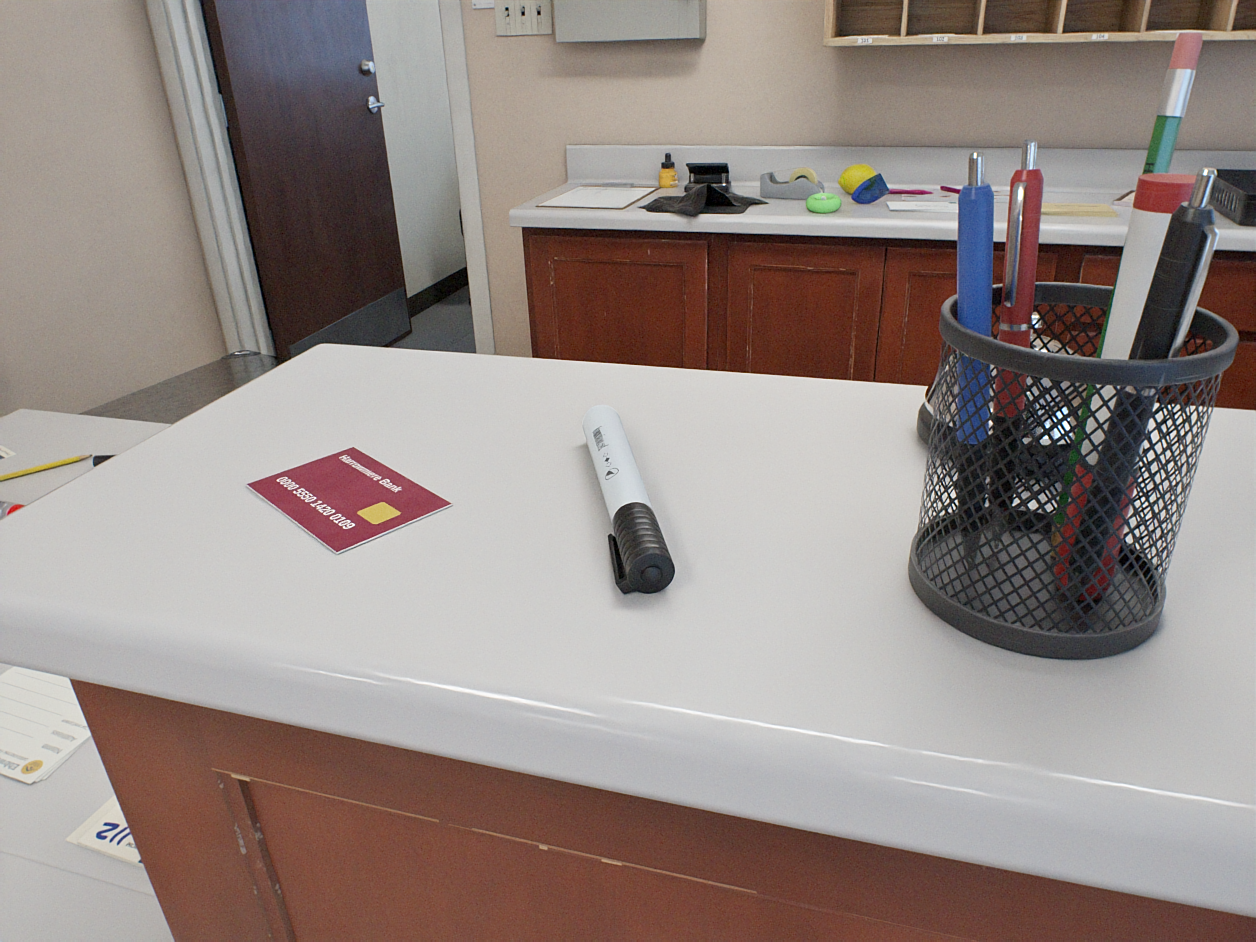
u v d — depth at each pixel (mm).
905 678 270
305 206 3294
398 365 540
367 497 385
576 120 2465
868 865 324
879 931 348
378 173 3730
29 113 2358
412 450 429
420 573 331
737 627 296
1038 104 2137
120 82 2624
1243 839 219
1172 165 2088
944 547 331
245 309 3115
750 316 2131
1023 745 244
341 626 303
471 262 2731
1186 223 220
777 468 400
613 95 2408
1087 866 233
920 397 470
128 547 354
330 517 370
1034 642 275
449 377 518
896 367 2082
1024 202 282
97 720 425
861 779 243
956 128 2210
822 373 2147
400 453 427
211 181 2898
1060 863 236
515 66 2447
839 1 2101
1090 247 1873
